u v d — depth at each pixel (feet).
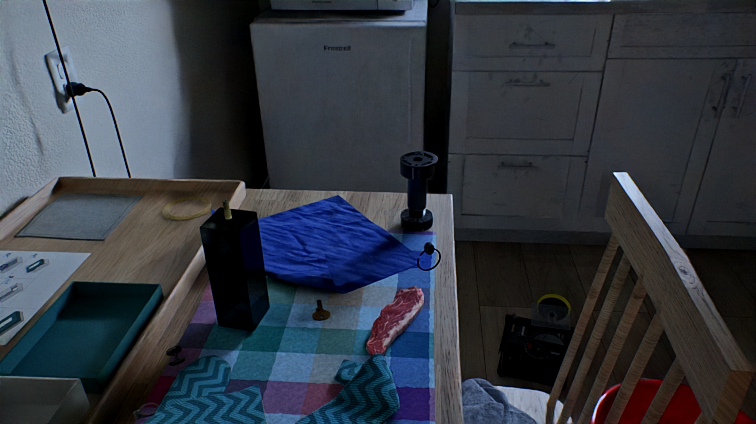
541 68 6.100
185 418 2.054
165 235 3.115
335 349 2.374
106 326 2.486
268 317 2.548
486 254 7.282
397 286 2.728
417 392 2.174
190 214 3.304
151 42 4.981
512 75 6.159
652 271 2.291
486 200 6.943
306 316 2.551
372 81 6.199
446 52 8.108
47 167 3.684
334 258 2.927
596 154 6.524
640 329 6.074
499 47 6.052
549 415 3.250
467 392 3.244
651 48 5.924
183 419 2.048
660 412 2.147
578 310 6.340
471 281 6.806
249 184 7.758
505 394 3.281
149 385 2.240
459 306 6.417
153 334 2.385
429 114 8.571
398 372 2.261
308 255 2.947
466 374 5.552
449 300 2.654
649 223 2.340
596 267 7.020
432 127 8.667
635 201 2.495
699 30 5.834
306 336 2.443
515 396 3.367
